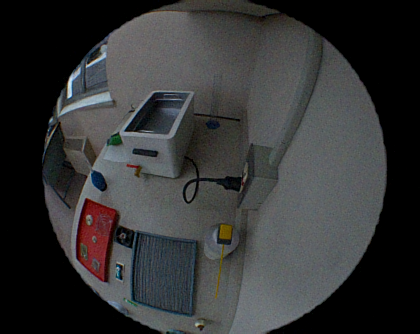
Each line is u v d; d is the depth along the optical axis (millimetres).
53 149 813
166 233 443
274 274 170
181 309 294
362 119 63
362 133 66
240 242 370
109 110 789
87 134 969
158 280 337
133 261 352
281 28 193
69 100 775
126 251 386
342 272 51
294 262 135
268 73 351
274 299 134
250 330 116
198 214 490
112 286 285
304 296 81
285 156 229
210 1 130
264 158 269
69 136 993
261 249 253
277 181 247
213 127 720
